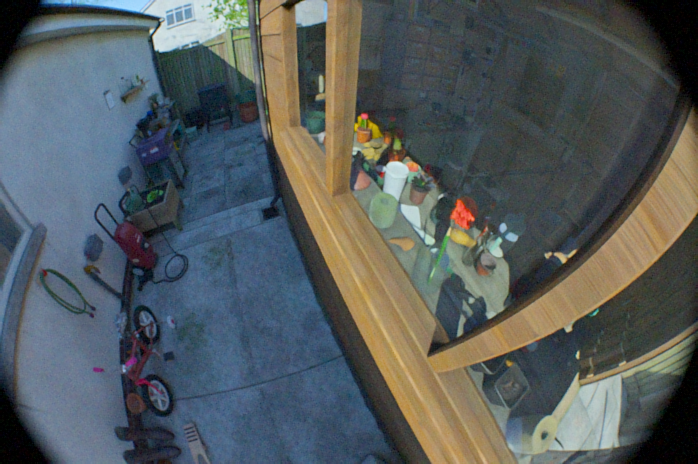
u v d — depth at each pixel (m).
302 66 0.735
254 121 3.588
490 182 2.222
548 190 1.734
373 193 0.658
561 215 1.552
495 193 2.114
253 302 1.531
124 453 0.373
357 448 0.902
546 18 0.717
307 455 0.858
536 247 1.925
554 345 0.491
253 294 1.573
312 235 1.109
